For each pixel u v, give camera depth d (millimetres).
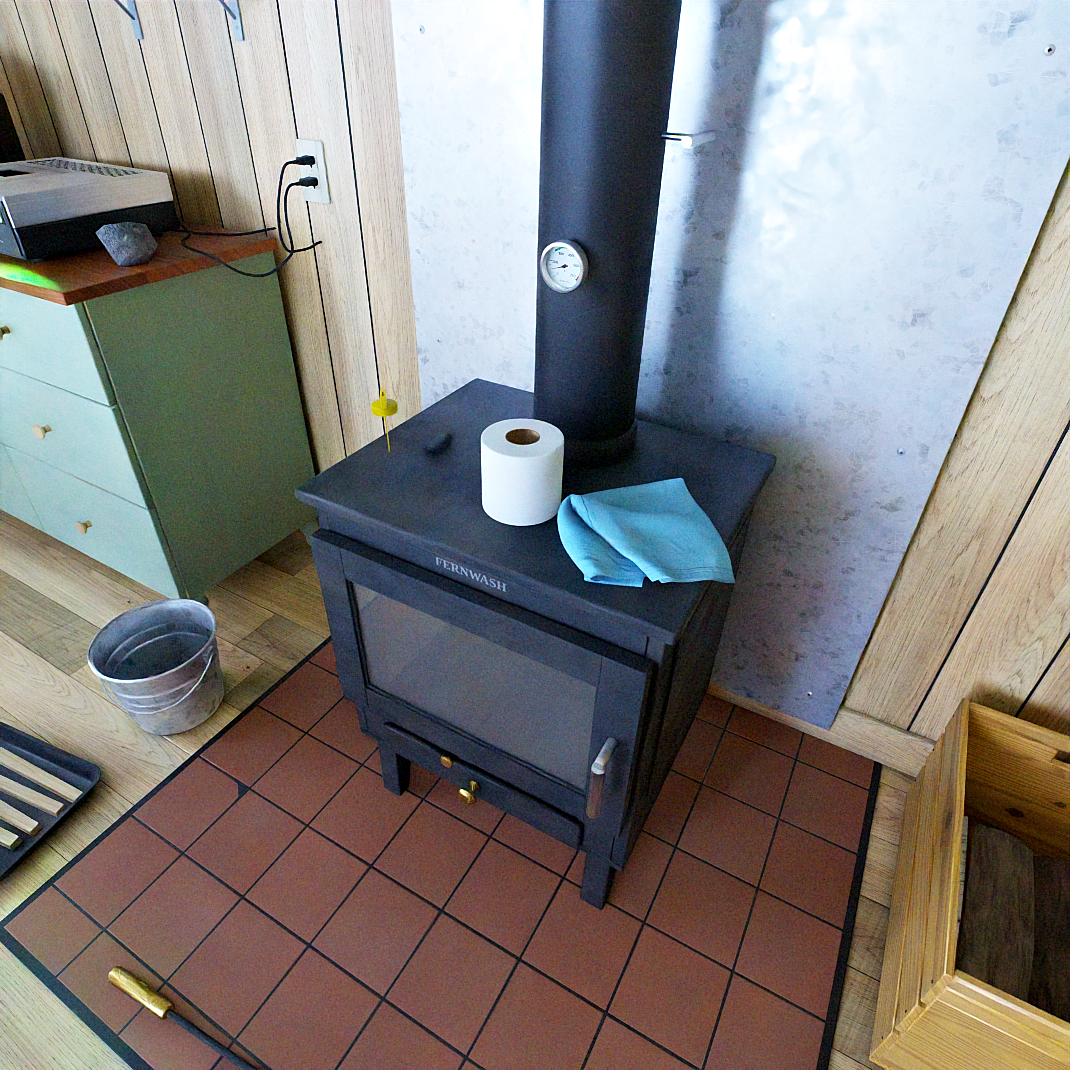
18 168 1443
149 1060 958
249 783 1328
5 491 1803
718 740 1442
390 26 1147
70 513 1654
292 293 1578
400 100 1168
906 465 1060
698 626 903
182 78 1420
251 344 1539
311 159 1345
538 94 1051
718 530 868
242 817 1269
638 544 818
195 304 1387
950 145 838
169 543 1509
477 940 1106
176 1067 952
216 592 1790
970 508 1078
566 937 1113
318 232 1450
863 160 890
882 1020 983
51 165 1482
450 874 1194
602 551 802
